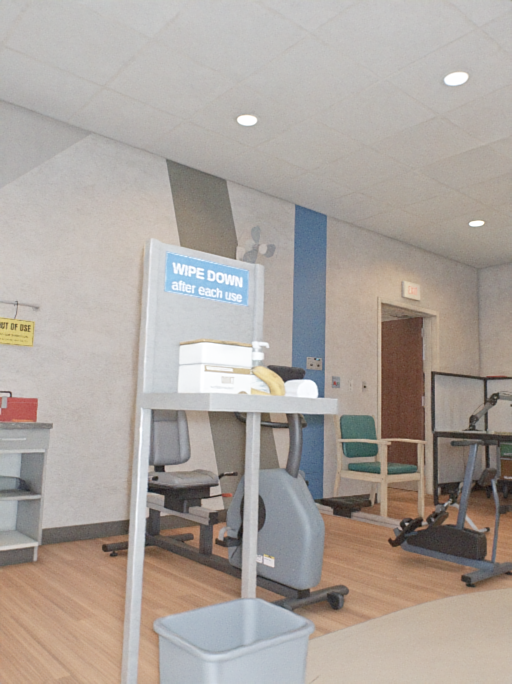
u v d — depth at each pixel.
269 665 1.146
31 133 3.859
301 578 2.510
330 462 5.485
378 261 6.217
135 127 4.058
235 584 2.965
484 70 3.274
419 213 5.605
